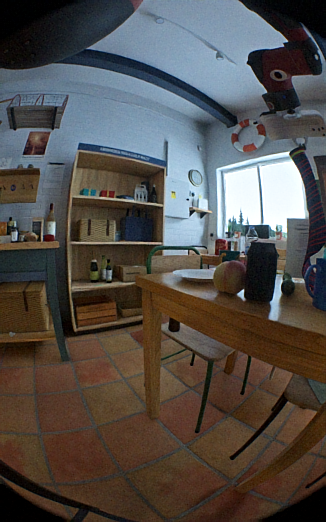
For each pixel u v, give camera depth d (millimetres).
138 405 744
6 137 1004
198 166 2601
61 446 354
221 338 346
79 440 429
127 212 1926
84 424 539
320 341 159
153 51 896
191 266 1012
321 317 206
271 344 250
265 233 2061
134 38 657
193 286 465
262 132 1692
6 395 499
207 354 592
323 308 231
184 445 477
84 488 164
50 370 888
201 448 449
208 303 345
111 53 855
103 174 1775
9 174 1133
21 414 431
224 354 582
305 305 274
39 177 1367
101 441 460
